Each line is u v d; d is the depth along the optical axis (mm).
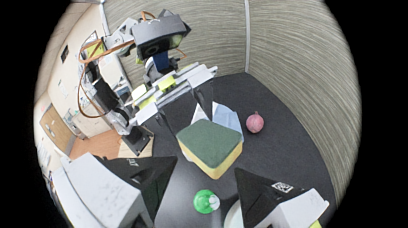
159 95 154
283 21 218
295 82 314
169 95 166
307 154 217
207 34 520
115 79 1625
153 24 78
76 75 1017
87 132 1597
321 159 161
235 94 555
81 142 1737
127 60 504
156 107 154
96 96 212
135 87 652
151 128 153
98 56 93
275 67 425
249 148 325
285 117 372
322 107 174
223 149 108
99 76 223
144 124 150
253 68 646
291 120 350
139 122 147
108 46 128
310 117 254
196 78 162
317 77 172
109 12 225
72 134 1796
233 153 113
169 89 157
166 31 87
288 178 202
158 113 153
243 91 564
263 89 550
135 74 588
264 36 402
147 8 323
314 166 168
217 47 590
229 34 532
